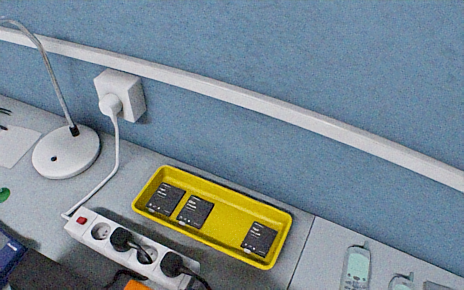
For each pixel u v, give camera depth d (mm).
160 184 666
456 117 357
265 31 390
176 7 414
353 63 372
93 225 572
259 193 672
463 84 324
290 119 469
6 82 782
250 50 423
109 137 749
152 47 491
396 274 580
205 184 649
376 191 522
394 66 349
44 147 700
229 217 634
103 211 636
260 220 633
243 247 595
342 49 364
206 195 661
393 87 370
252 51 423
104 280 557
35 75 696
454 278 577
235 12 386
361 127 440
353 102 415
